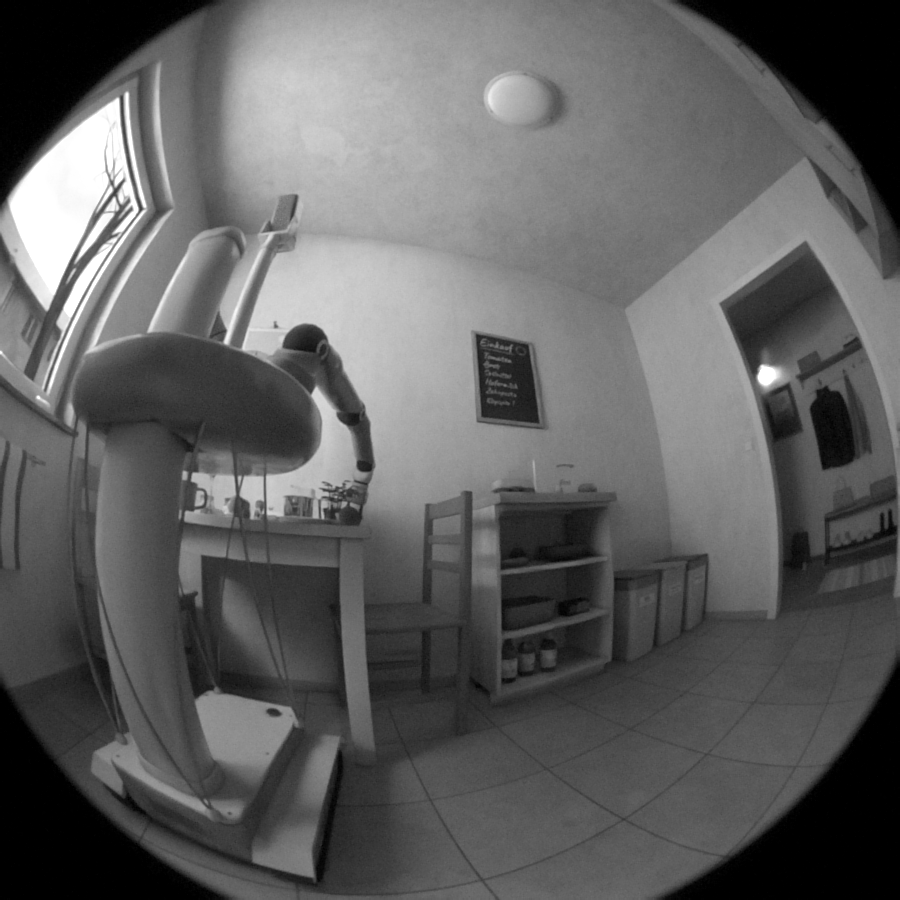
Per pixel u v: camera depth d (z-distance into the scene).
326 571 1.307
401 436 1.578
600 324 2.312
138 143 0.457
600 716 0.817
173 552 0.359
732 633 1.116
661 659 1.165
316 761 0.463
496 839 0.306
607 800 0.363
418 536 1.473
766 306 1.964
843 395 1.334
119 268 0.828
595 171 1.287
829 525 1.440
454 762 0.662
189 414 0.339
